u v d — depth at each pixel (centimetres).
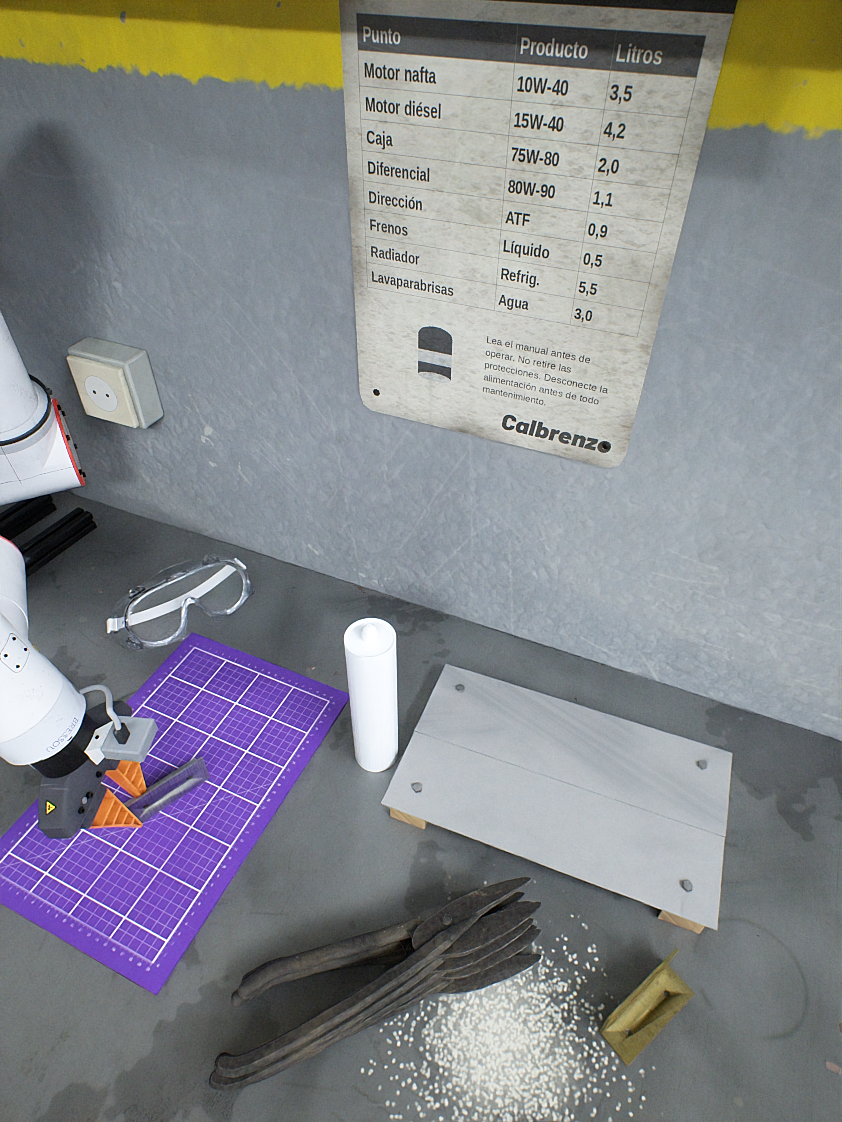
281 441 90.9
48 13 67.7
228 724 84.1
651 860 70.8
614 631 88.3
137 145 72.6
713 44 49.3
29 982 64.3
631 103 53.4
